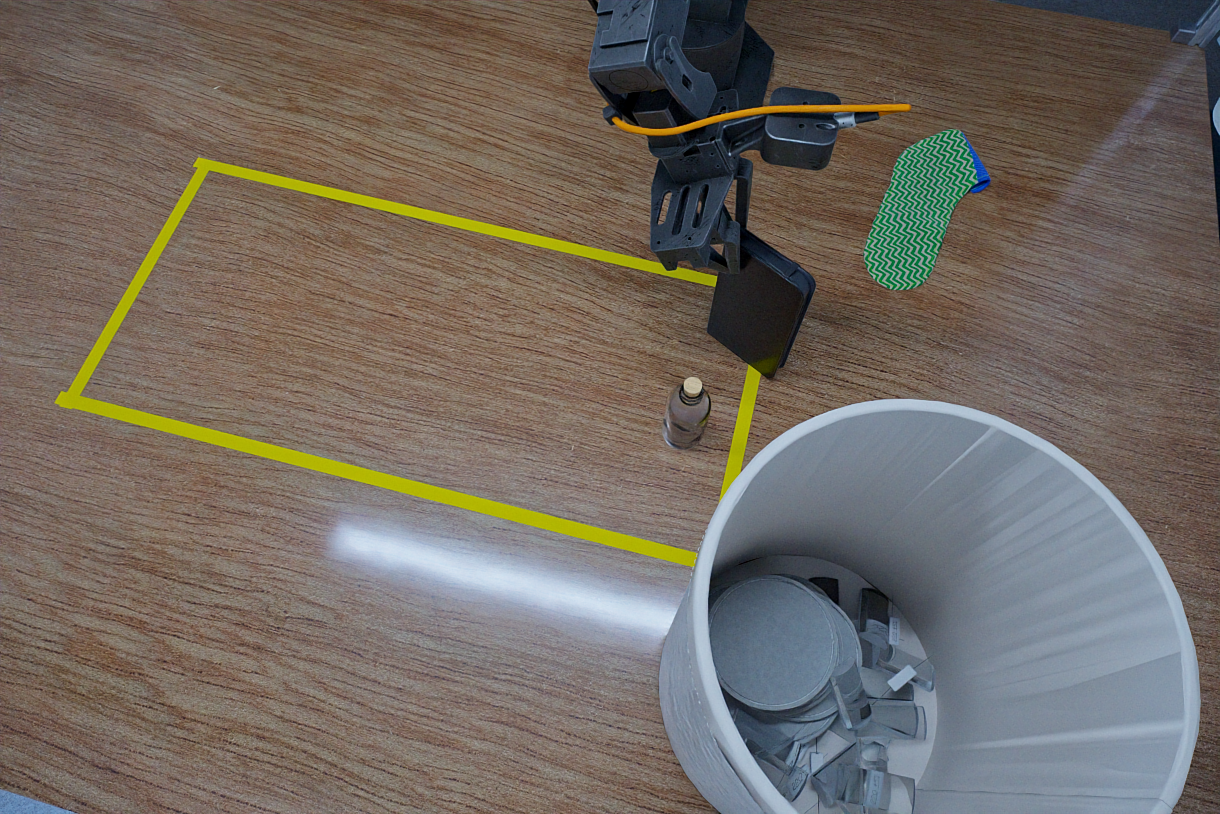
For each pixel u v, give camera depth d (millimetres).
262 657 671
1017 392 775
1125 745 394
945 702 632
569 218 862
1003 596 526
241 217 862
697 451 749
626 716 651
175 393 774
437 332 802
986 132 913
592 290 823
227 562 704
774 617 619
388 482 736
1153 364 788
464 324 806
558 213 865
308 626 681
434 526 718
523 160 895
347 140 908
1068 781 424
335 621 683
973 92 939
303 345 796
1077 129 915
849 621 631
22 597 692
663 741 644
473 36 977
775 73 951
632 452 748
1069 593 458
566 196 874
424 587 695
